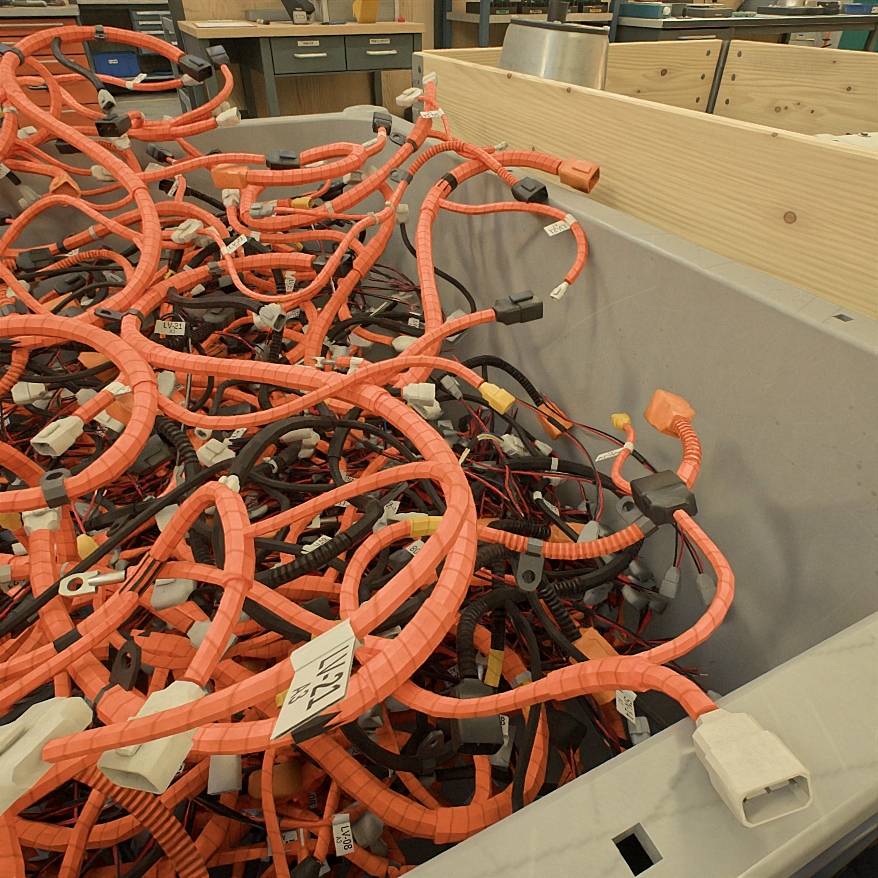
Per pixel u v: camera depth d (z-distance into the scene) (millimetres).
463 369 452
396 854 516
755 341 478
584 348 681
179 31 2738
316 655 121
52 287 1024
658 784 181
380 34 2581
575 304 676
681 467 401
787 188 516
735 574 559
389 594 127
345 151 817
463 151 728
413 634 296
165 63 7154
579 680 248
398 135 777
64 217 978
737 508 537
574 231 633
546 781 841
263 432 361
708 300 509
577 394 716
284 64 2488
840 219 482
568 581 510
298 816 509
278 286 707
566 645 399
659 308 562
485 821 402
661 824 172
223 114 802
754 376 487
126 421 470
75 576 325
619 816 174
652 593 681
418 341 483
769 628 538
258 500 757
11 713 468
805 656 216
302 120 1055
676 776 183
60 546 478
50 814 463
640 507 354
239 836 502
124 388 452
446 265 952
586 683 245
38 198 806
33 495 318
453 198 875
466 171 725
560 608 457
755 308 470
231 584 226
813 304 452
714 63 1386
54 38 783
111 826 439
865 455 420
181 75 6832
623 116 667
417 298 1096
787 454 477
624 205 700
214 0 2733
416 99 813
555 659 557
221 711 124
